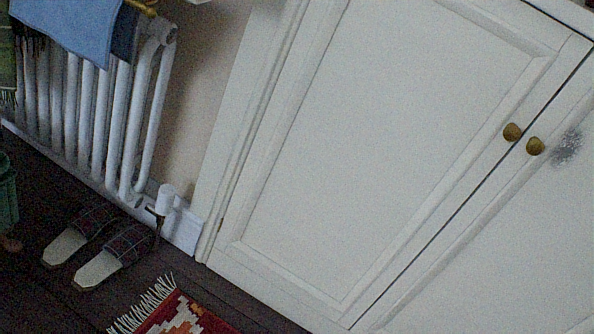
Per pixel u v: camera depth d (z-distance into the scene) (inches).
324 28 28.43
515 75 25.33
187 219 44.75
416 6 25.75
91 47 26.11
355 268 38.56
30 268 39.31
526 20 23.31
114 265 42.34
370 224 35.46
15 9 27.16
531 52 24.10
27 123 41.00
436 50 26.59
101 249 43.86
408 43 27.10
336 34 28.73
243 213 40.21
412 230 33.55
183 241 46.68
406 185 32.30
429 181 31.35
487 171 28.79
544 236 29.64
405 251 34.98
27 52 33.77
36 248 41.05
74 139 39.99
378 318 40.17
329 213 36.62
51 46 38.37
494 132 27.17
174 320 40.93
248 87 33.96
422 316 38.24
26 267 39.22
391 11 26.52
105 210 45.50
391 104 29.63
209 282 45.87
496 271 32.74
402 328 40.03
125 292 41.40
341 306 41.47
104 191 48.32
